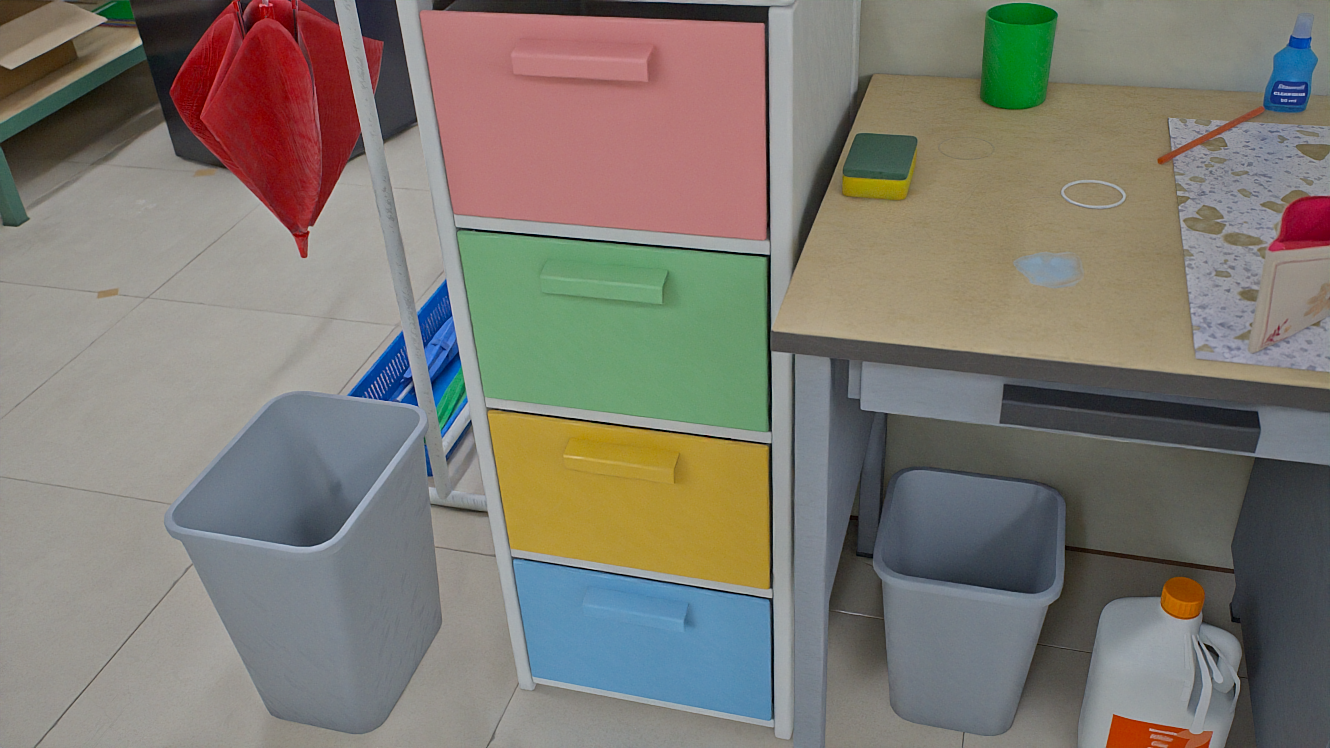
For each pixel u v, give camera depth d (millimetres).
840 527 1411
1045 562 1547
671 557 1461
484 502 1992
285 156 1815
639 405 1343
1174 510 1763
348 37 1575
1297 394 943
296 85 1717
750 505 1380
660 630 1538
